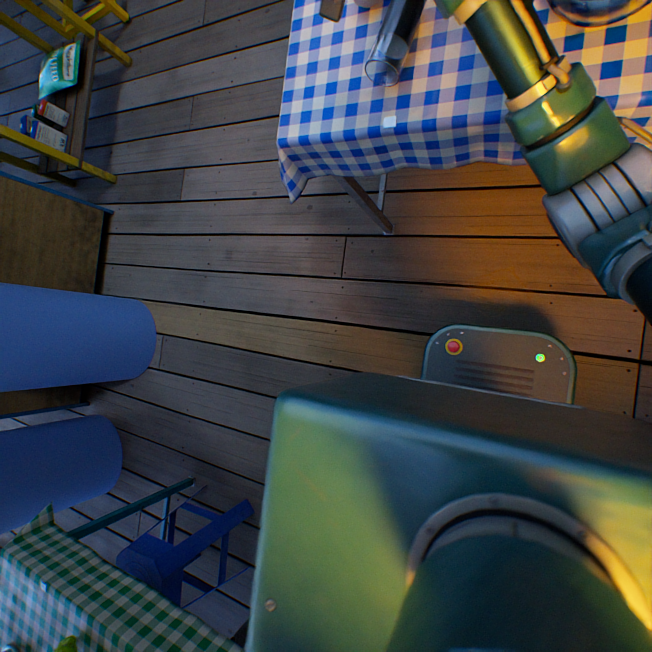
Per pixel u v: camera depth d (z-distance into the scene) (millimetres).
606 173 335
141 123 2066
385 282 1388
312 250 1532
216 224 1774
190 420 1774
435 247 1313
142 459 1905
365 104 659
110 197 2146
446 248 1296
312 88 710
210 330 1752
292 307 1560
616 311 1075
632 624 86
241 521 1510
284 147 747
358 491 159
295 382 1532
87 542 2057
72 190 2318
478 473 139
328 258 1497
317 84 706
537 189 1181
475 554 105
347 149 713
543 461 131
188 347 1807
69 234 1912
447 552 113
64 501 1734
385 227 1319
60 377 1549
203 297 1785
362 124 659
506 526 123
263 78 1702
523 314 1179
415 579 114
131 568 1257
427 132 623
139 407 1937
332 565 162
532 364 951
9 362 1337
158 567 1209
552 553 104
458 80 590
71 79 1898
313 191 1547
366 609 155
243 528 1604
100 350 1638
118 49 2052
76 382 1661
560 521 126
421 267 1330
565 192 358
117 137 2154
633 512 118
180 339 1833
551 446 135
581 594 88
